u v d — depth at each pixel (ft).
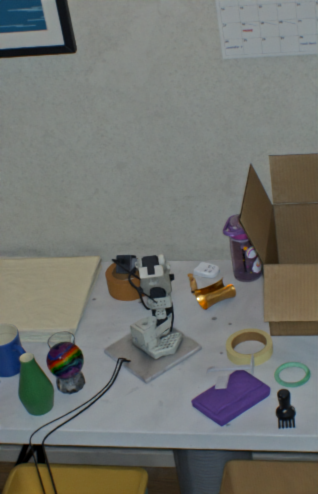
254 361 7.790
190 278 8.565
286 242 8.536
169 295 8.030
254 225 7.793
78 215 9.057
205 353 8.015
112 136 8.560
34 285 8.855
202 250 9.022
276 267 7.679
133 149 8.592
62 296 8.670
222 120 8.295
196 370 7.873
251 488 8.753
